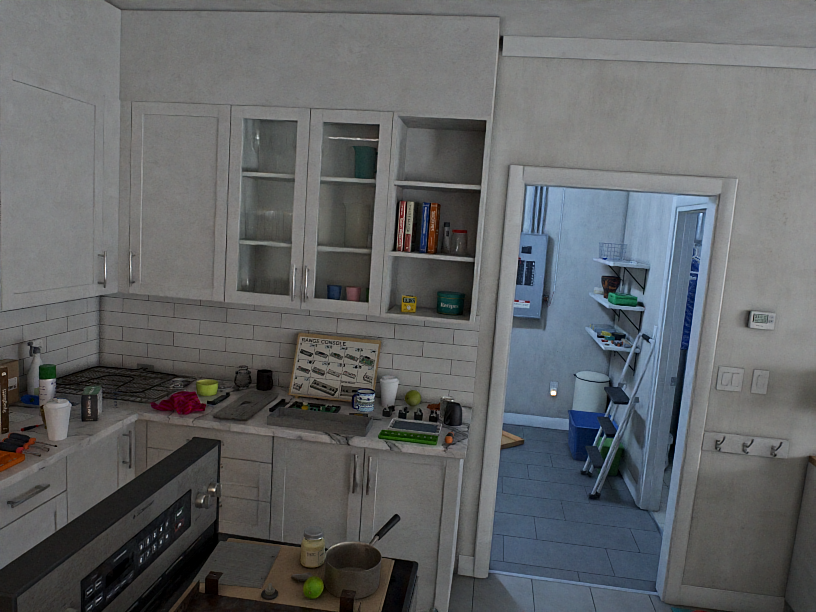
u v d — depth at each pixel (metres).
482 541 3.176
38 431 2.361
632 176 2.858
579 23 2.586
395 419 2.802
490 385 3.075
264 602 1.404
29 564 1.034
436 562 2.613
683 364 5.191
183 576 1.494
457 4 2.473
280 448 2.644
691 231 3.907
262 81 2.760
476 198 2.973
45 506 2.193
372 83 2.691
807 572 2.818
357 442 2.543
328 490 2.645
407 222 2.835
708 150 2.812
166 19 2.790
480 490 3.148
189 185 2.855
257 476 2.685
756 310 2.864
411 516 2.604
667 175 2.838
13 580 0.986
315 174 2.754
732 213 2.815
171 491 1.440
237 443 2.670
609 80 2.838
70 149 2.557
